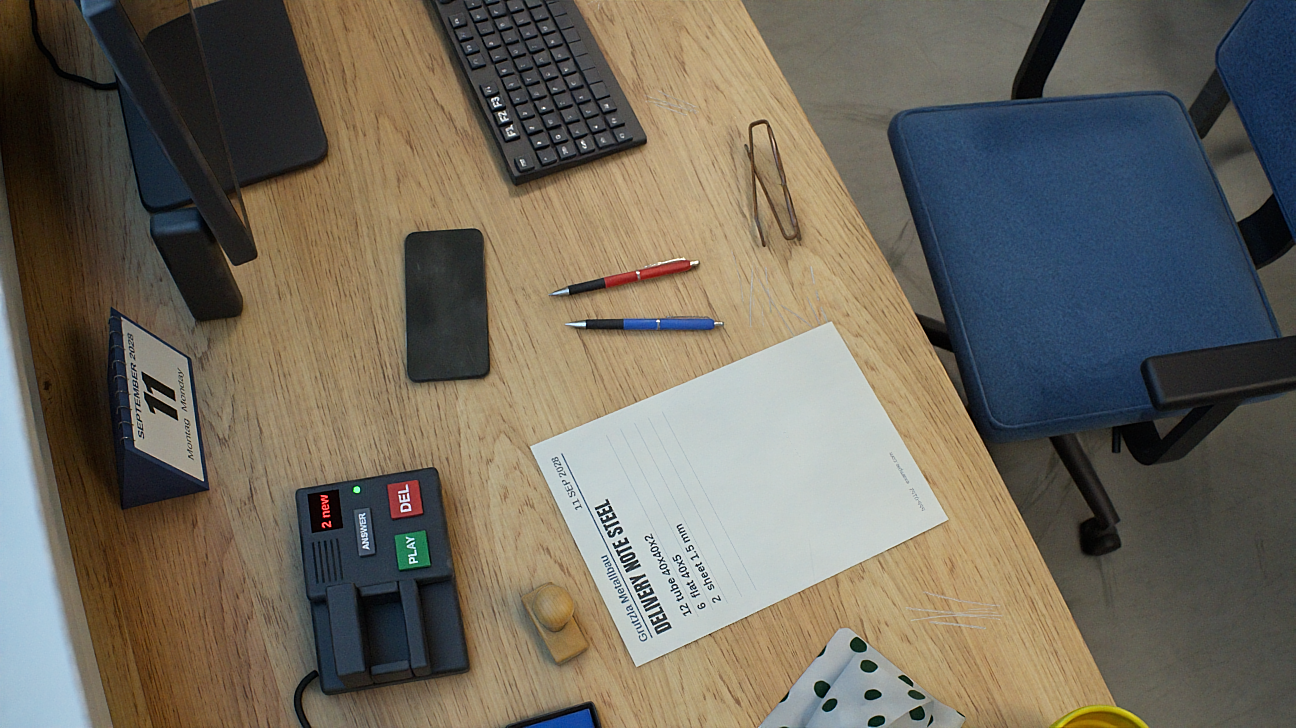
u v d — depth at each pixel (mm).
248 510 1065
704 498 1095
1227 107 2285
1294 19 1417
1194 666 1811
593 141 1233
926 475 1118
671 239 1206
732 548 1077
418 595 1000
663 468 1105
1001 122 1646
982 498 1111
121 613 1017
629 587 1056
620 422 1121
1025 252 1560
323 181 1212
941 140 1623
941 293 1546
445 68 1280
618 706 1014
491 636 1032
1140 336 1506
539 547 1068
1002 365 1488
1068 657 1052
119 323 1018
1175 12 2382
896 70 2260
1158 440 1534
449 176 1223
